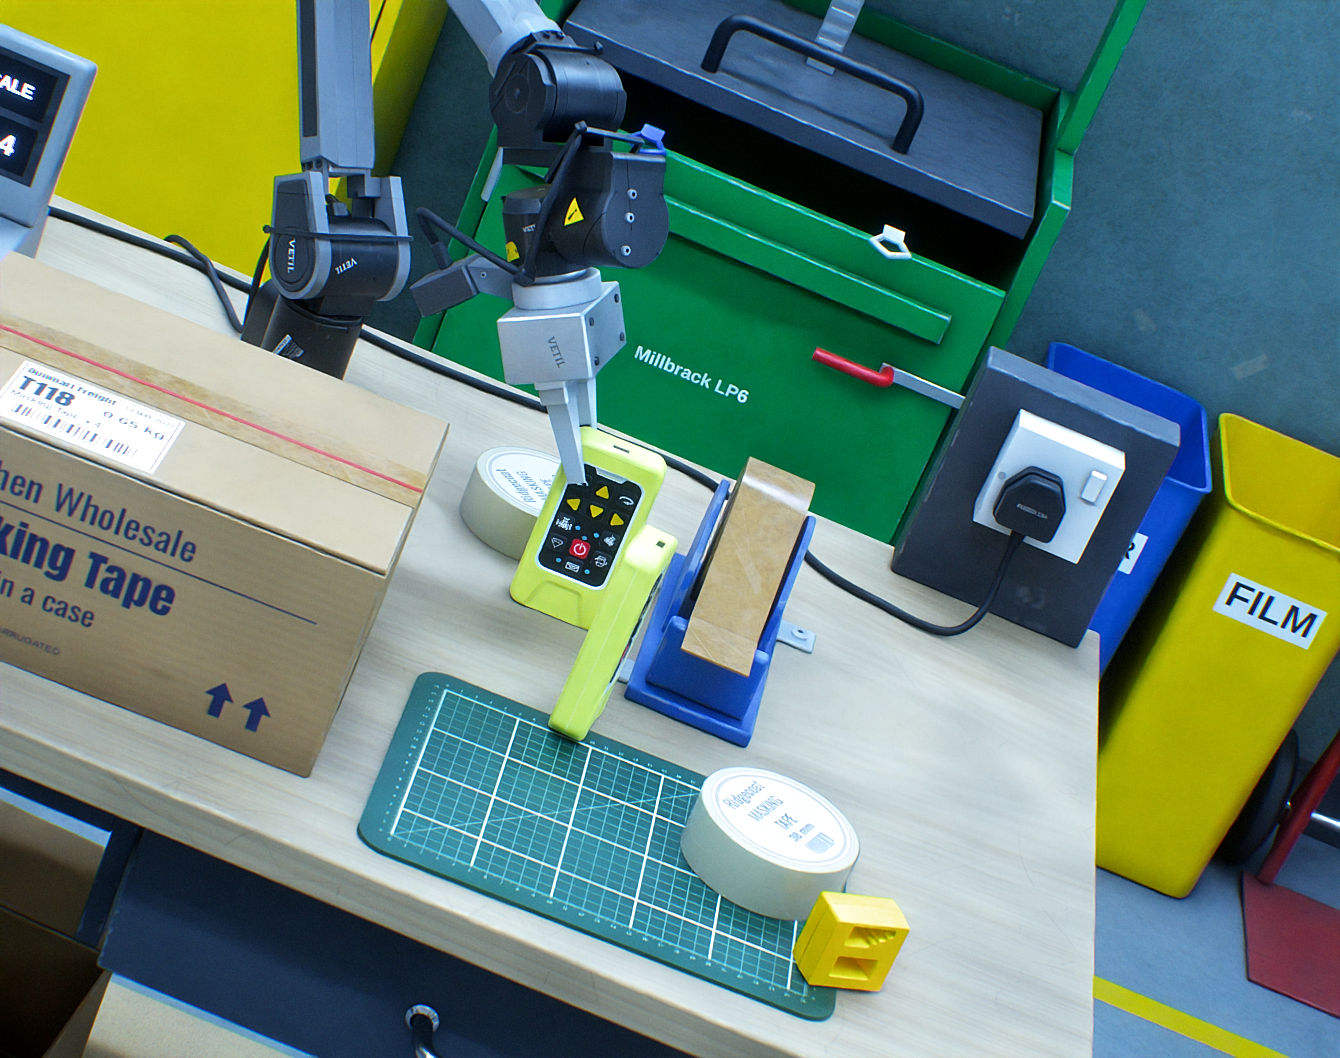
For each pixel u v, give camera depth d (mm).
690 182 3313
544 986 1651
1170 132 3740
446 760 1769
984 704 2115
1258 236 3777
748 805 1779
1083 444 2167
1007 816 1980
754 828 1758
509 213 1882
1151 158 3757
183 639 1669
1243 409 3873
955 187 3302
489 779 1769
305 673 1671
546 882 1694
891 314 3321
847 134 3314
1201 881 3872
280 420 1750
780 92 3359
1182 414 3847
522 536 2029
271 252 2059
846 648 2111
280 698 1679
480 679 1876
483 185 3375
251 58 3419
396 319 4003
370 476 1730
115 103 3467
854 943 1699
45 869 2355
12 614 1674
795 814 1790
